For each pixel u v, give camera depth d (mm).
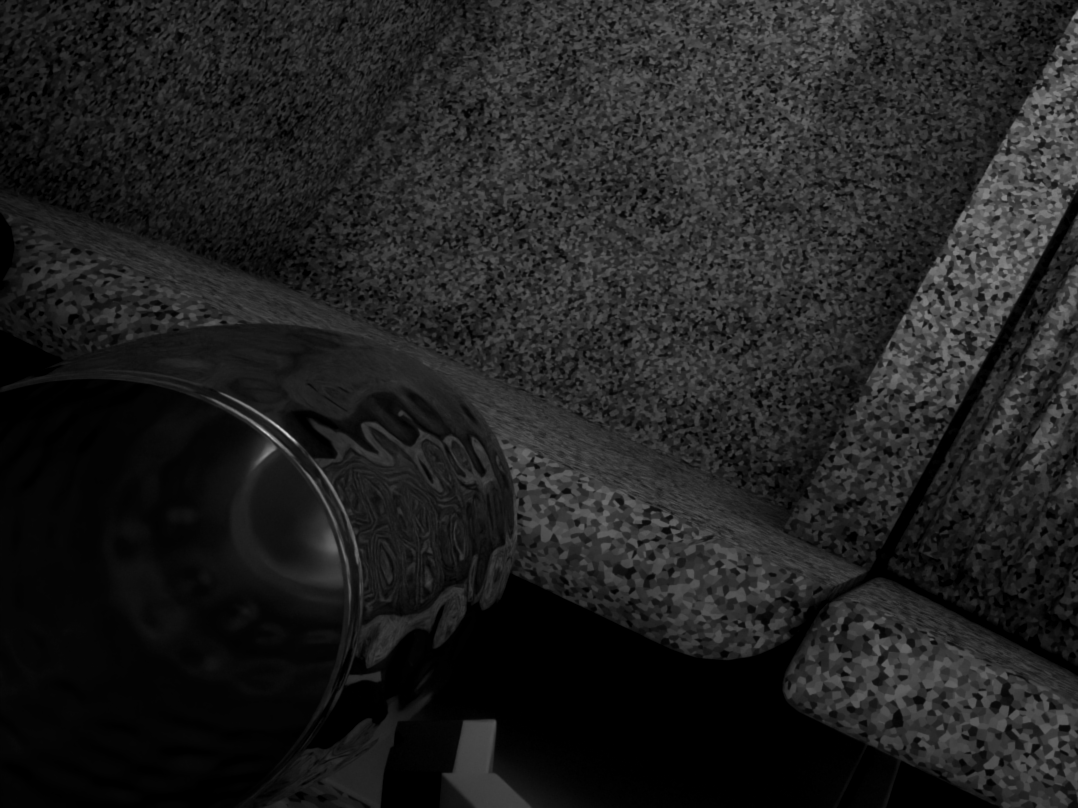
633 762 540
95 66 604
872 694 385
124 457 301
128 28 611
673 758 571
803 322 781
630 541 404
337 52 764
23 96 575
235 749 273
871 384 570
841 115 820
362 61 790
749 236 801
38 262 451
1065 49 611
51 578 284
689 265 798
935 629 415
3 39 552
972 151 806
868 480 558
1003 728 379
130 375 212
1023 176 594
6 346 715
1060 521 507
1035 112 603
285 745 275
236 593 310
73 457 289
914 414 565
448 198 824
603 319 792
